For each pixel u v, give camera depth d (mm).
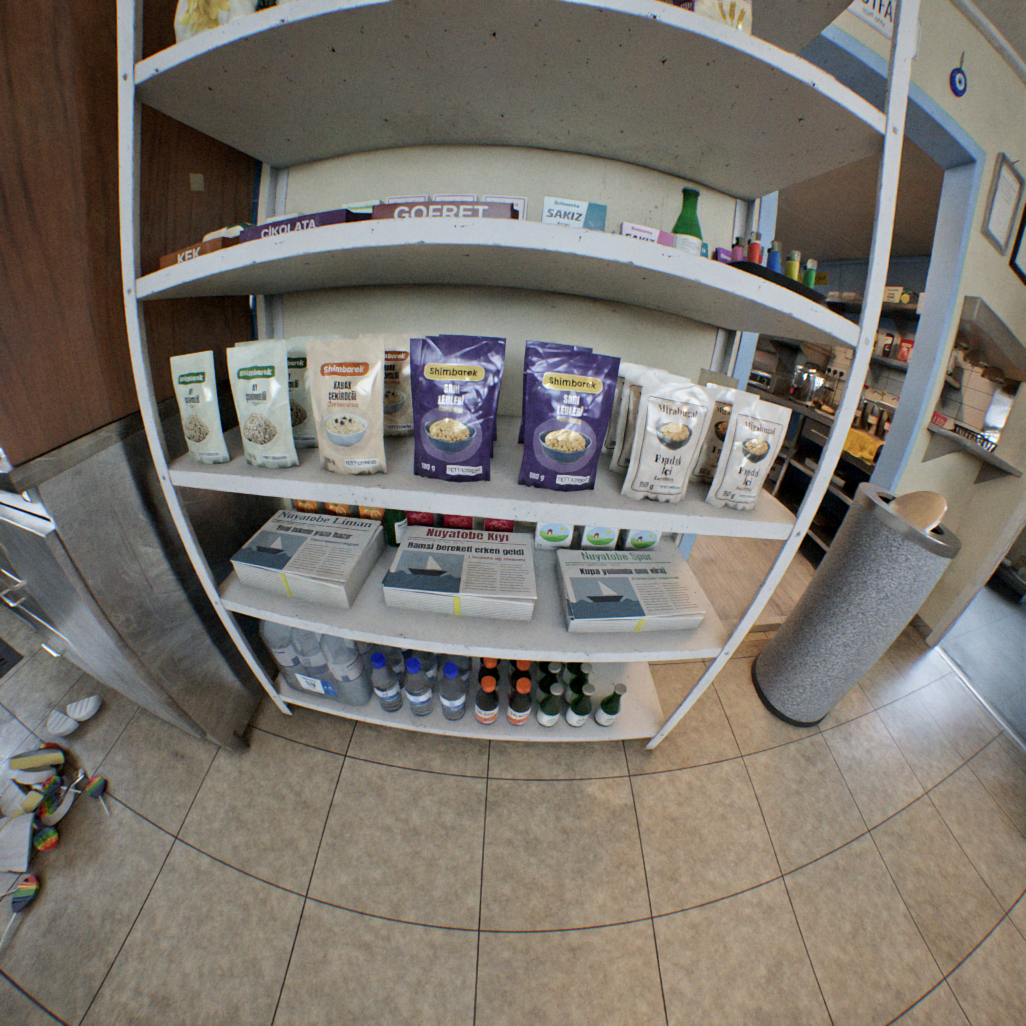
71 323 210
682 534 959
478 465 452
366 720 754
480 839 593
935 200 554
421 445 438
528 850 576
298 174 495
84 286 212
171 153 247
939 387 661
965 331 565
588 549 850
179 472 412
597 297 642
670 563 765
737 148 337
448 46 210
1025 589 1264
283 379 395
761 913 355
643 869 520
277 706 798
